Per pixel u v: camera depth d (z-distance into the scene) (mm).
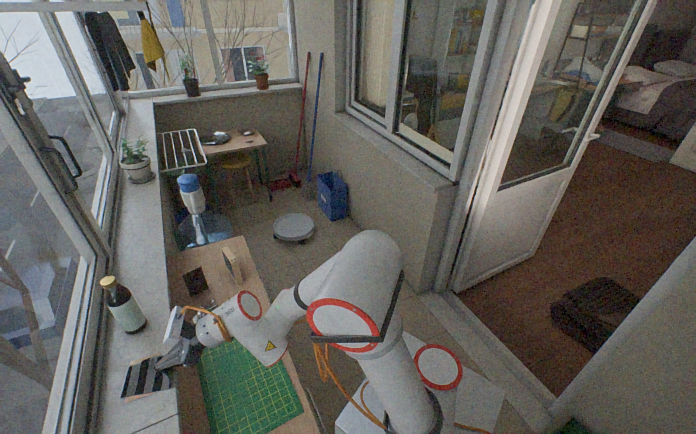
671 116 4526
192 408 924
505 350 1968
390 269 527
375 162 2338
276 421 899
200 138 2895
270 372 1010
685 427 1017
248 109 3168
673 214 3198
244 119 3202
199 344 775
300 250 2667
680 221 3103
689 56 6363
